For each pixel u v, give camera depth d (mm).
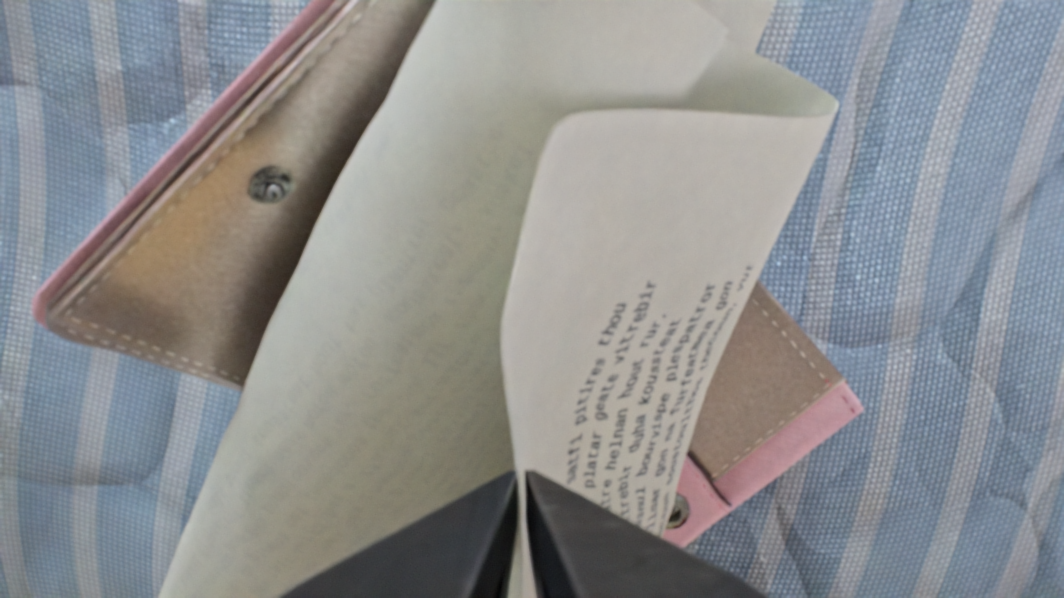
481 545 104
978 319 208
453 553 101
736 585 89
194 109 206
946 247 204
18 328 222
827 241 205
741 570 228
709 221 142
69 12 201
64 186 212
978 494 219
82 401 227
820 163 201
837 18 192
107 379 225
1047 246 202
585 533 107
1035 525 220
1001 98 195
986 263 204
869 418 216
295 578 176
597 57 115
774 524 224
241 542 171
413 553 100
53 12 202
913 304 208
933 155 199
